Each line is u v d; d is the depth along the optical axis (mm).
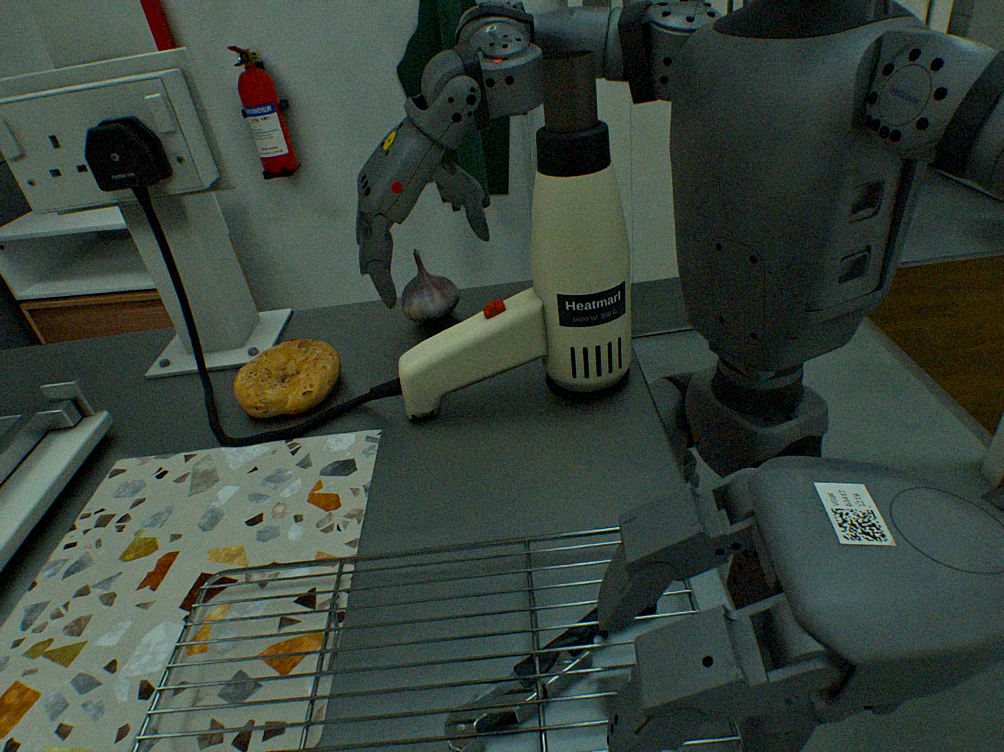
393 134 532
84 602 378
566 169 397
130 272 1843
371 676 317
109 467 490
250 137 2010
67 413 497
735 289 561
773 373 618
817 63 429
